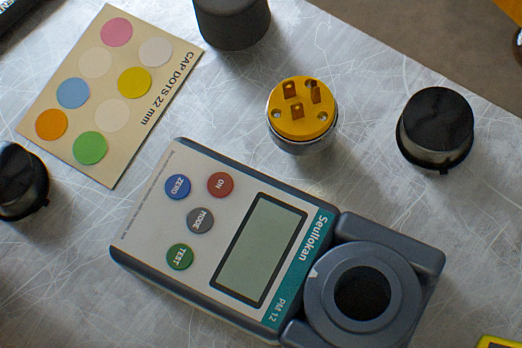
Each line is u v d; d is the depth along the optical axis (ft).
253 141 1.421
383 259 1.194
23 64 1.499
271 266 1.196
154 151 1.408
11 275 1.276
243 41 1.498
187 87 1.477
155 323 1.245
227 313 1.163
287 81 1.269
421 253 1.211
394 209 1.357
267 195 1.259
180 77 1.483
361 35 1.538
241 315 1.158
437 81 1.487
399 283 1.161
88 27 1.539
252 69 1.498
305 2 1.577
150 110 1.446
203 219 1.231
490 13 4.665
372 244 1.211
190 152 1.296
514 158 1.406
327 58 1.511
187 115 1.447
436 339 1.238
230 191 1.258
